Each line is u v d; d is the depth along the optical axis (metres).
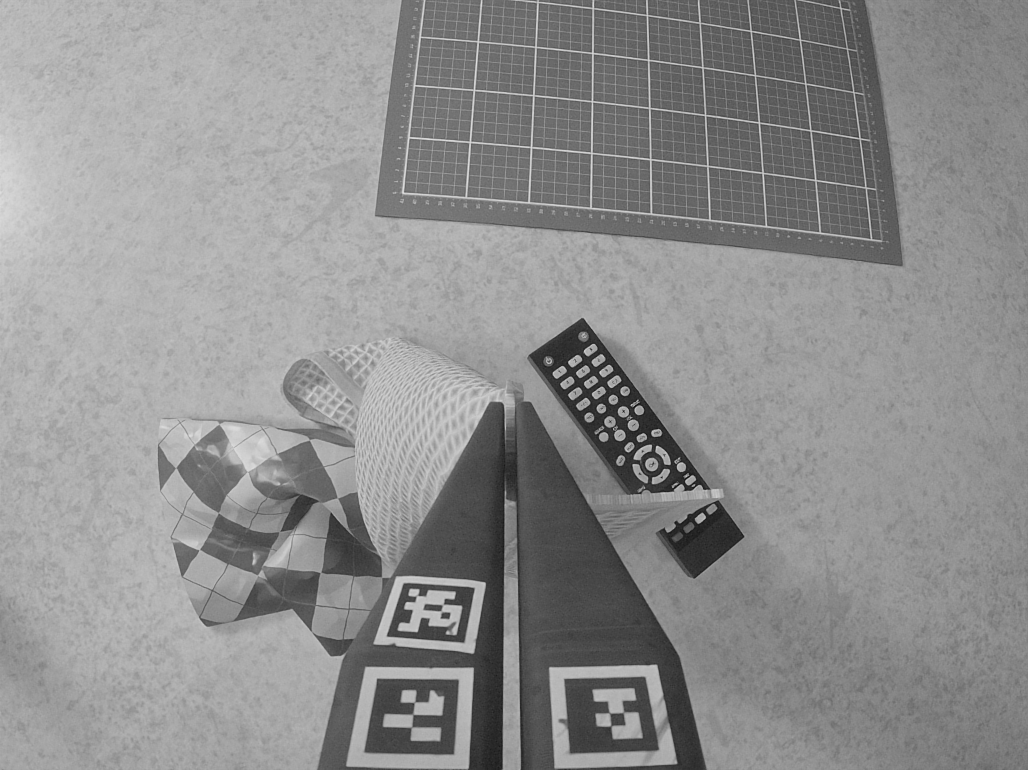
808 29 0.587
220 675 0.441
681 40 0.569
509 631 0.465
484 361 0.500
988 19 0.621
